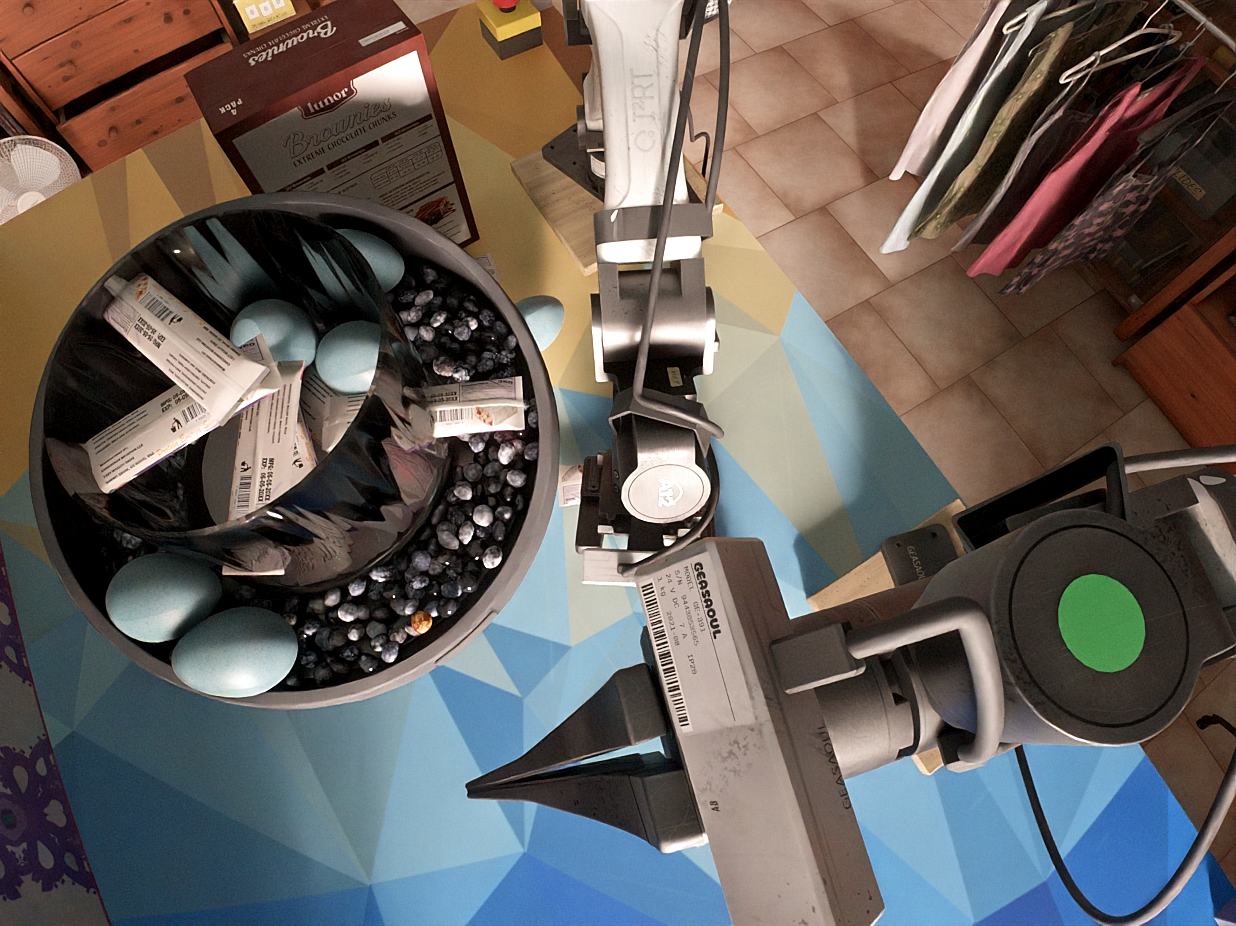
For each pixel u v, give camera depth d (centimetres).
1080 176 135.8
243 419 44.3
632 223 40.6
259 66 53.3
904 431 72.6
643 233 40.7
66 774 58.8
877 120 211.9
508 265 79.6
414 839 58.1
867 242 194.0
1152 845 57.7
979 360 180.6
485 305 56.2
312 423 50.6
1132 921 28.1
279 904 55.7
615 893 56.8
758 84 216.7
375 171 63.6
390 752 60.7
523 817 59.0
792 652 14.4
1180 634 15.0
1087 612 15.1
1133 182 128.4
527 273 79.2
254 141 53.3
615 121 39.4
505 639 64.6
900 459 71.5
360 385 48.7
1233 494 22.9
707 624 14.8
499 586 47.9
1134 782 59.9
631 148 39.7
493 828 58.6
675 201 40.6
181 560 41.9
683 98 37.9
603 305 41.9
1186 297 188.3
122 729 60.6
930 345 182.0
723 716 14.3
